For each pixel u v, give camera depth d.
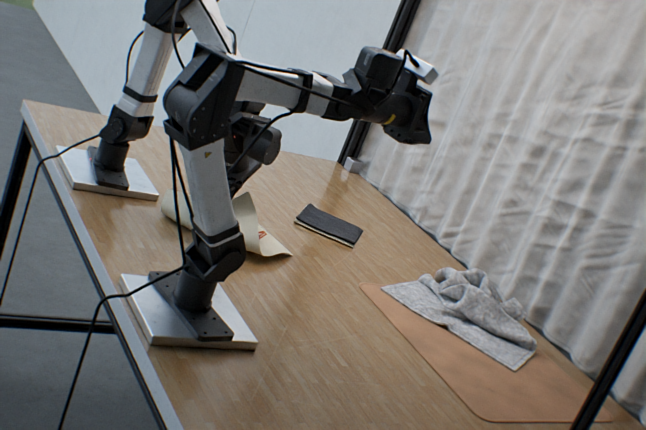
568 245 1.952
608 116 1.918
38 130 2.010
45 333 2.777
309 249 1.941
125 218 1.738
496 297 1.988
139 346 1.341
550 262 2.000
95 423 2.458
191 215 1.416
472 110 2.283
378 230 2.231
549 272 1.983
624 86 1.895
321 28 3.071
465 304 1.858
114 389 2.637
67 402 1.437
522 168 2.095
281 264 1.808
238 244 1.410
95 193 1.797
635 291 1.792
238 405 1.278
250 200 1.807
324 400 1.377
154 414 1.284
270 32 3.392
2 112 4.455
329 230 2.074
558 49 2.080
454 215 2.285
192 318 1.410
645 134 1.823
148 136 2.257
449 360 1.671
